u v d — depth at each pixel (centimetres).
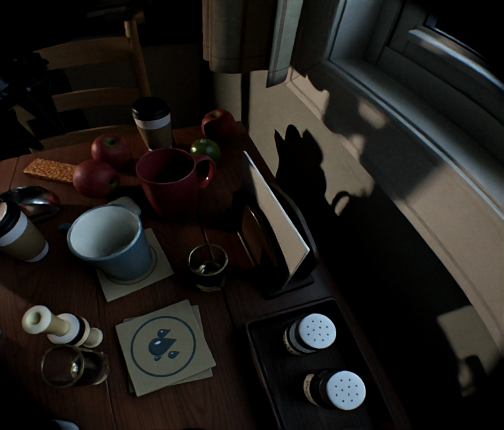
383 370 29.5
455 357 27.9
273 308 33.6
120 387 26.6
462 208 23.1
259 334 30.8
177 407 26.0
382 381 28.7
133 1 132.9
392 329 39.0
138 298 33.1
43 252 34.7
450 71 26.5
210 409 26.1
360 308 46.6
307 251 23.4
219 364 29.1
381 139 30.6
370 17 31.7
